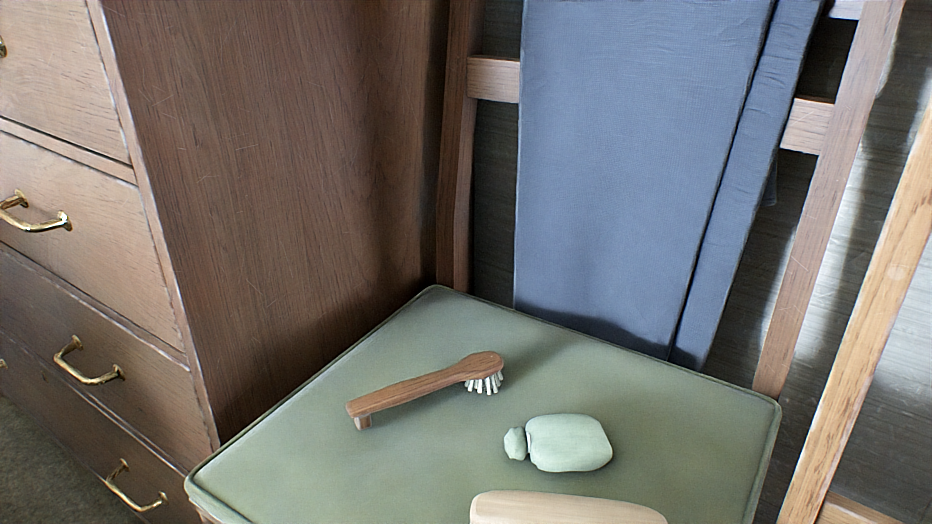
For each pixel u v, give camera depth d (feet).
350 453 1.816
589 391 2.011
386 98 2.228
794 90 1.738
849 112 1.677
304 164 2.004
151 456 2.559
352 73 2.061
